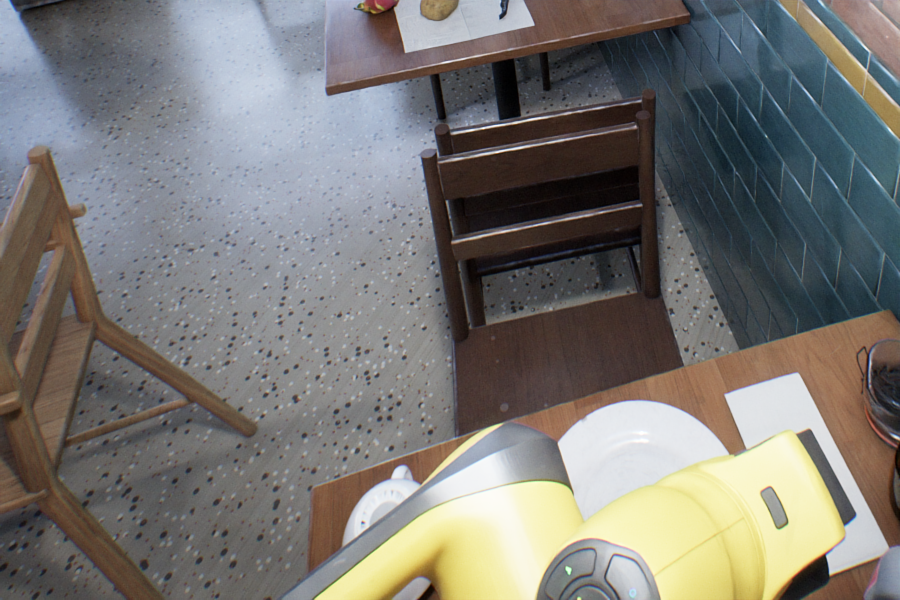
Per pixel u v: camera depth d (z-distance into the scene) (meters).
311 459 1.854
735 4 1.606
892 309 1.226
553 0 1.943
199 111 2.849
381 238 2.343
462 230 1.565
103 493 1.837
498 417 1.414
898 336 1.183
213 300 2.208
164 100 2.908
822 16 1.260
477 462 0.551
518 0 1.948
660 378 1.141
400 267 2.257
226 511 1.784
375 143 2.671
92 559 1.352
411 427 1.895
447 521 0.530
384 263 2.271
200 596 1.669
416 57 1.776
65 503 1.308
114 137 2.762
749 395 1.107
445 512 0.532
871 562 0.962
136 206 2.501
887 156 1.151
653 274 1.563
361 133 2.714
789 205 1.528
